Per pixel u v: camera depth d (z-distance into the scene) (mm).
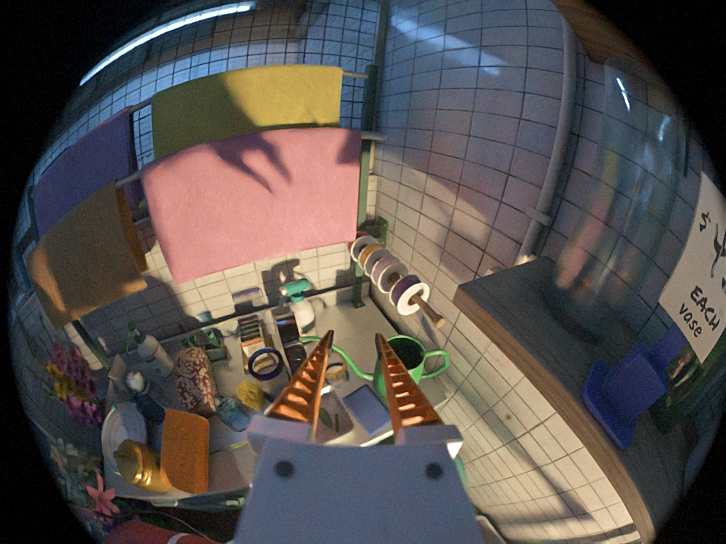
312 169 382
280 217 412
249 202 360
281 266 658
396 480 53
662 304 52
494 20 122
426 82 331
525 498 349
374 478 53
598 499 158
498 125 259
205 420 367
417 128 416
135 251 293
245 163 310
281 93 309
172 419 315
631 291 158
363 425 486
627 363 77
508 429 406
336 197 445
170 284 482
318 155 368
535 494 321
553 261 259
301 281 574
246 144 289
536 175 244
